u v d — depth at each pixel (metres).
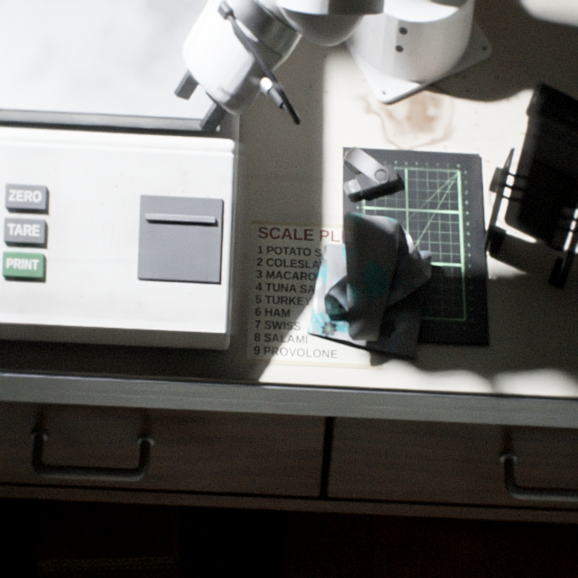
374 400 1.412
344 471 1.540
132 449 1.520
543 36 1.613
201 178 1.386
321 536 1.806
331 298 1.421
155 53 1.417
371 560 1.793
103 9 1.440
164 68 1.409
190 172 1.386
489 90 1.575
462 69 1.585
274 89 1.285
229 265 1.383
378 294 1.407
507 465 1.505
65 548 1.777
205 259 1.380
